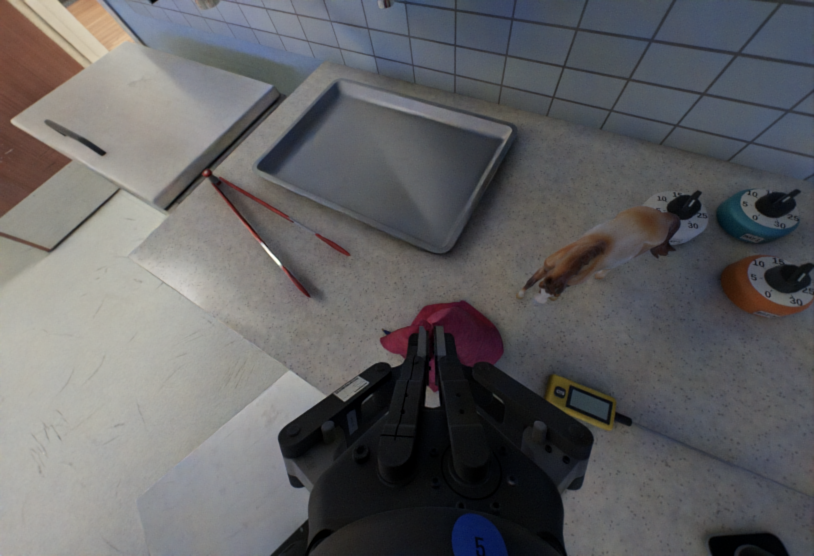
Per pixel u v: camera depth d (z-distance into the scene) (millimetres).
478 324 280
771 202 348
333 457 104
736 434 297
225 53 847
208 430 1220
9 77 1376
